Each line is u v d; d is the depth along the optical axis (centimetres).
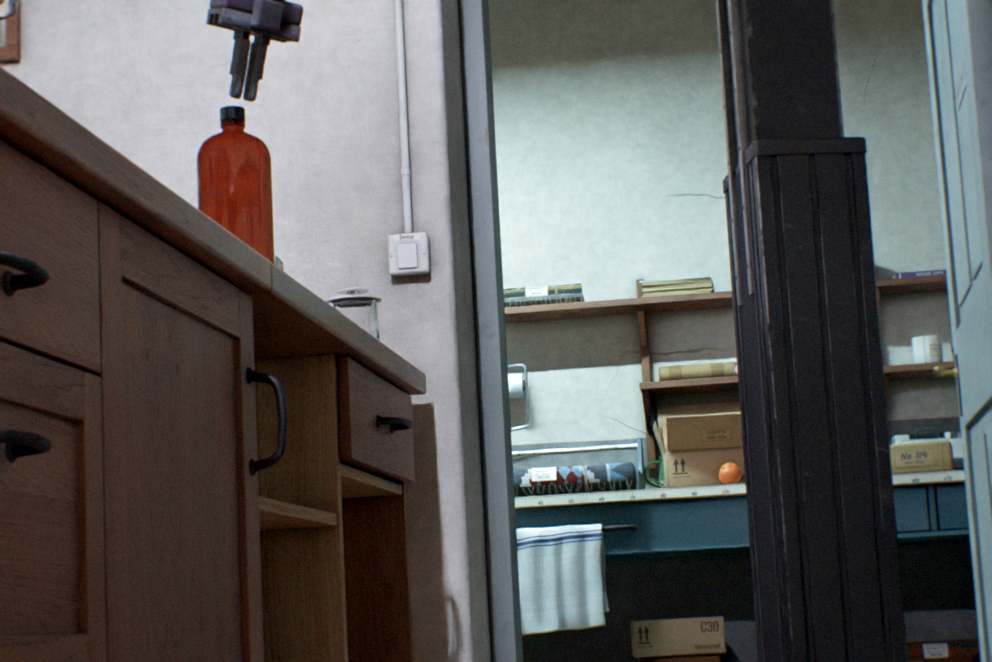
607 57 687.1
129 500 174.4
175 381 191.6
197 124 349.6
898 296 660.4
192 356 198.3
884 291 652.0
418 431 335.7
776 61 179.7
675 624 604.3
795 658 169.7
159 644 180.3
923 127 667.7
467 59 369.2
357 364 282.2
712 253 671.6
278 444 215.7
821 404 173.5
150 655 177.4
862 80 673.1
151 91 351.8
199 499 197.1
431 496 333.6
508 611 352.7
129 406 176.4
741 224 184.2
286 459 273.3
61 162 157.0
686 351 667.8
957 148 422.6
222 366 209.8
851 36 675.9
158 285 185.6
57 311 156.9
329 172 344.8
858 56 674.5
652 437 662.4
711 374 650.1
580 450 657.7
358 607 323.3
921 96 669.3
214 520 202.2
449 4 358.9
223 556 204.7
